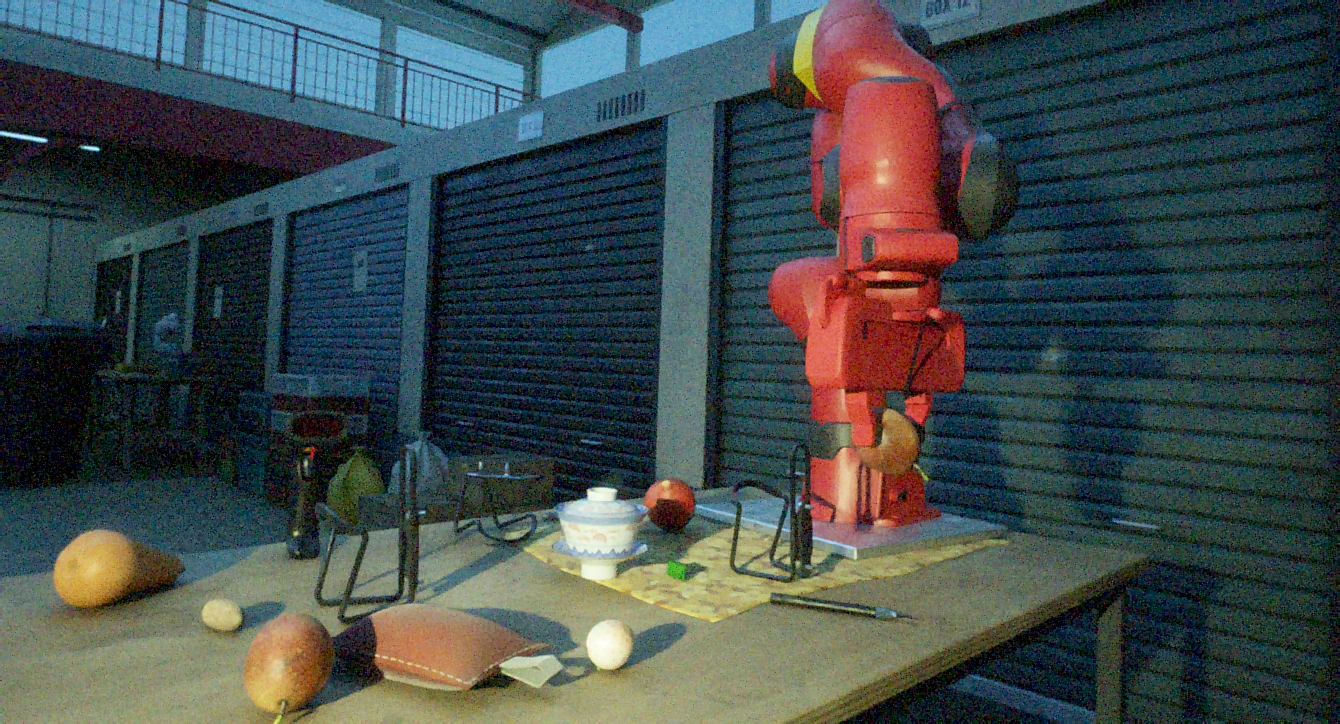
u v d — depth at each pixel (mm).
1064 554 1098
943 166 770
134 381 6918
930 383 731
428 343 5218
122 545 741
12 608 734
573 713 557
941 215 707
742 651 687
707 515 1252
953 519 1234
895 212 692
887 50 919
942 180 768
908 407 754
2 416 5772
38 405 5860
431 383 5227
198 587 815
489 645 601
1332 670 2017
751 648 695
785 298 1254
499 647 606
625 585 868
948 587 911
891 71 911
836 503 1181
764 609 806
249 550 968
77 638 666
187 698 561
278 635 540
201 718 532
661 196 3796
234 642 669
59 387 5956
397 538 1055
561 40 17107
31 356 5787
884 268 693
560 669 588
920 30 1092
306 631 547
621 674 628
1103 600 1050
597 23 16296
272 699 525
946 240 643
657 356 3753
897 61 910
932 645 719
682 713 563
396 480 4391
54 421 5939
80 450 6267
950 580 942
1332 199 2069
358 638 614
